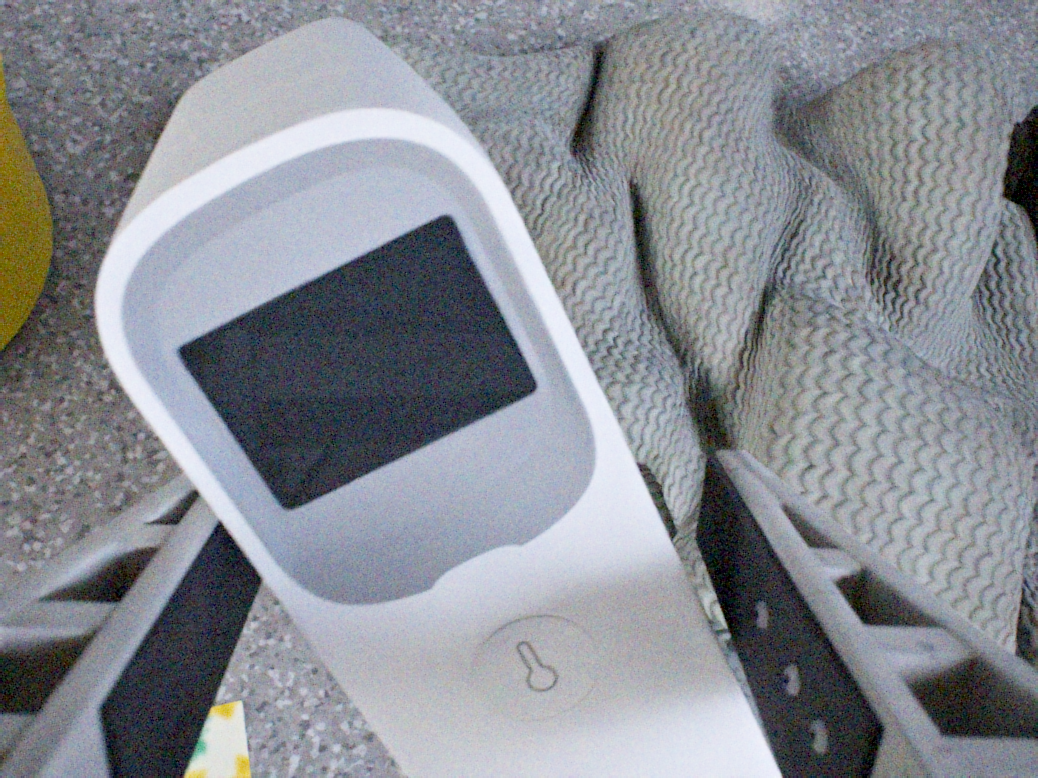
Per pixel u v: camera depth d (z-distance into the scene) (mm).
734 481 100
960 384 283
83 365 293
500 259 74
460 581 85
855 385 238
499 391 79
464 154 70
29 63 324
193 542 79
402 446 80
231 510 79
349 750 272
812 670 72
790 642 77
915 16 415
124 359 73
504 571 85
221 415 77
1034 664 247
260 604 280
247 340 75
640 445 251
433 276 75
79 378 292
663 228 278
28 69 323
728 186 272
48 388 289
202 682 78
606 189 286
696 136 276
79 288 301
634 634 90
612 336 269
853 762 64
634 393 250
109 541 78
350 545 83
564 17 376
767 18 398
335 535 83
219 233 71
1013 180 316
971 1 425
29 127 316
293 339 75
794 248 284
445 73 268
